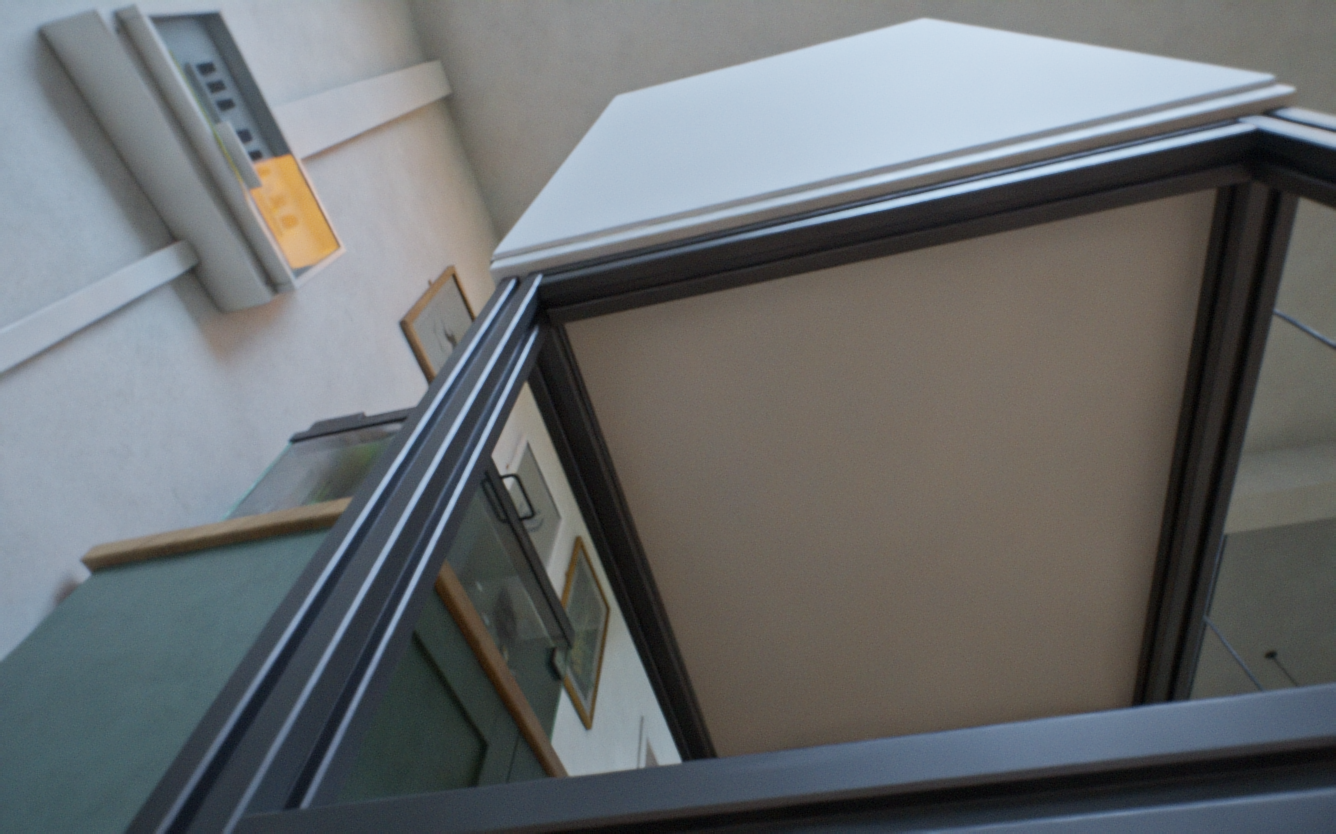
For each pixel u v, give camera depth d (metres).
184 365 1.100
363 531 0.346
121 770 0.575
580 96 2.296
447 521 0.378
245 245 1.146
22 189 0.904
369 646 0.305
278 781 0.235
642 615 0.828
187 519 1.053
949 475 0.751
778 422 0.718
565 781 0.202
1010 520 0.784
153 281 1.043
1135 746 0.175
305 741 0.250
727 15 2.168
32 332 0.858
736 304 0.649
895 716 0.975
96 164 1.014
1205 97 0.575
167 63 1.012
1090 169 0.542
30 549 0.834
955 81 0.844
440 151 2.199
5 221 0.876
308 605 0.299
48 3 0.987
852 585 0.841
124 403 0.988
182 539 0.842
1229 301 0.599
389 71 1.962
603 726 2.689
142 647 0.707
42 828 0.544
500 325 0.533
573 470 0.704
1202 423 0.669
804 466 0.747
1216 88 0.576
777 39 2.201
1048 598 0.848
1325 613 5.892
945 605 0.857
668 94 1.373
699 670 0.928
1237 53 2.205
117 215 1.033
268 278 1.185
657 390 0.700
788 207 0.601
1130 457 0.736
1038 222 0.565
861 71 1.071
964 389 0.694
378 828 0.202
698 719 0.939
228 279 1.156
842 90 0.968
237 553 0.816
